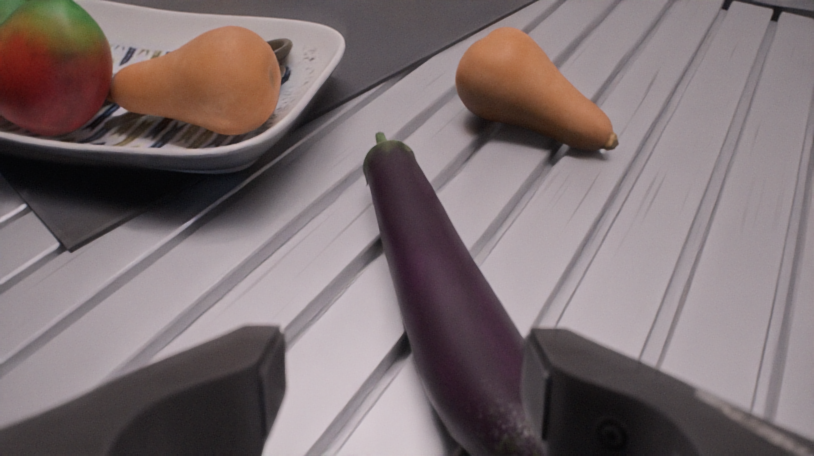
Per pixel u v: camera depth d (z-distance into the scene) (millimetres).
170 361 100
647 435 87
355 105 431
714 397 88
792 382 249
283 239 329
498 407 188
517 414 184
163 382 92
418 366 227
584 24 541
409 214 275
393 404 242
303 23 431
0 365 257
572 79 458
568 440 100
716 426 79
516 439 180
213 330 271
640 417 88
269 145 321
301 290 290
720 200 344
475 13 550
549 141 391
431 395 215
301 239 318
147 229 324
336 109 423
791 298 289
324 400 244
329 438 238
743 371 253
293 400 243
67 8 315
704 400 87
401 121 410
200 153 295
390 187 291
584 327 272
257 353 105
